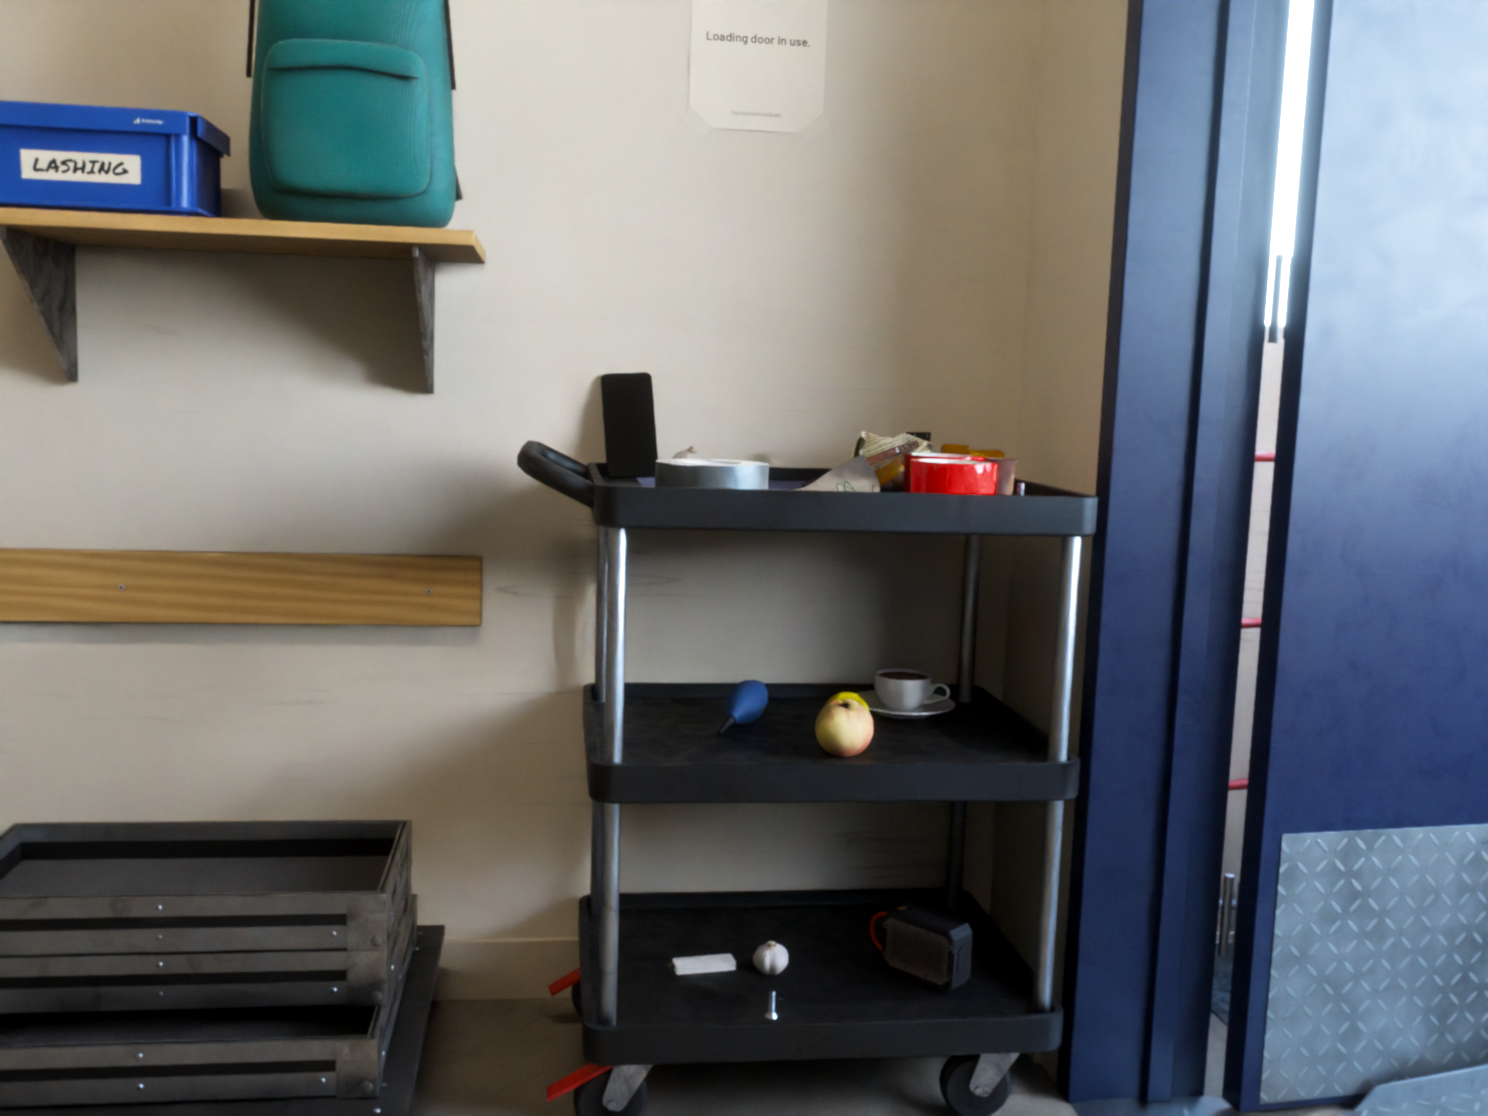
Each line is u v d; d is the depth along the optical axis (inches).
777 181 85.07
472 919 88.59
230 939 67.04
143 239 74.80
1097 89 76.84
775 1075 80.46
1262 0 71.57
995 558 90.01
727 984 77.80
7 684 83.00
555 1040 83.80
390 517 84.66
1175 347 73.37
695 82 83.58
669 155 84.03
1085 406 77.81
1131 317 72.85
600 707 83.84
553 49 82.36
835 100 84.89
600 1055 70.22
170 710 84.44
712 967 79.35
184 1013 71.10
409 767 86.80
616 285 84.62
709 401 86.27
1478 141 72.40
